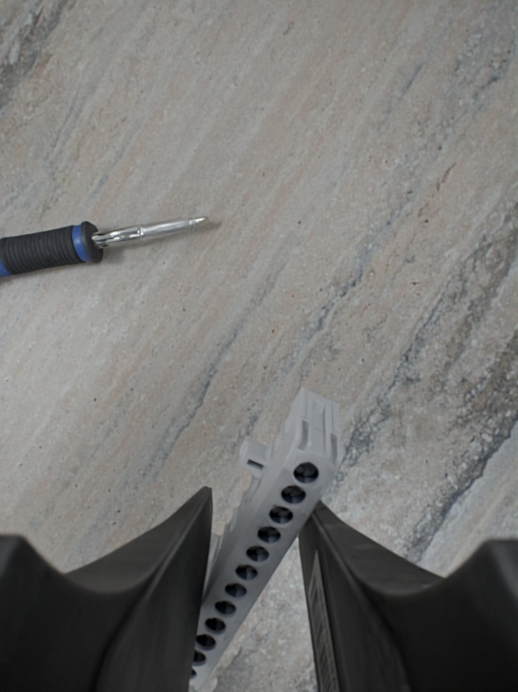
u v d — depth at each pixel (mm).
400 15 378
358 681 71
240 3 381
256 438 383
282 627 383
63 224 386
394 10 378
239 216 382
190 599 107
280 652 383
